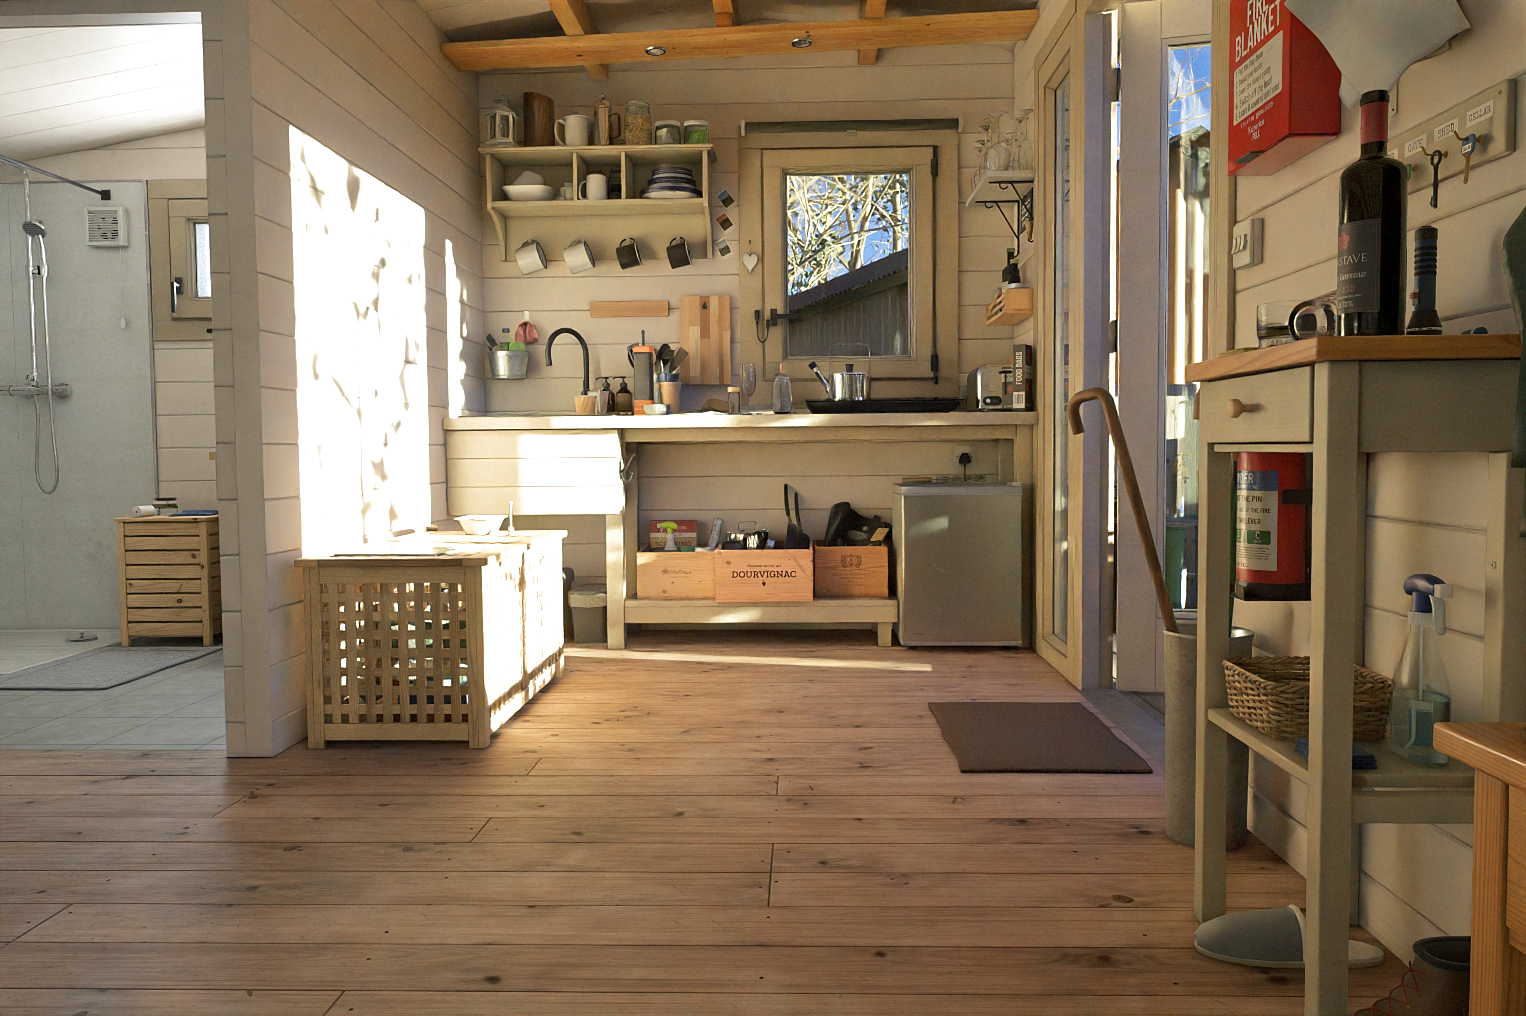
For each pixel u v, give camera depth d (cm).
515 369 455.9
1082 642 348.9
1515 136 137.7
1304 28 181.4
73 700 350.0
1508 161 139.1
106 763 278.1
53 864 209.9
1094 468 346.0
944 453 469.3
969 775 261.4
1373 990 156.8
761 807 239.5
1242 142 201.3
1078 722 307.0
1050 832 222.2
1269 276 210.4
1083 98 341.6
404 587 287.3
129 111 442.8
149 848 218.0
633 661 406.2
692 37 415.3
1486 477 144.2
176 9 273.7
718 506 473.4
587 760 276.9
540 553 350.2
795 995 156.9
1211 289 235.8
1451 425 135.1
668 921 181.8
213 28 273.7
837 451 470.7
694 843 217.8
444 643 324.2
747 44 424.9
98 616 483.7
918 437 424.7
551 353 472.4
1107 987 158.4
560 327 471.6
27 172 475.4
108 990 160.2
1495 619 136.5
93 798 250.1
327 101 318.1
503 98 447.7
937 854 210.7
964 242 464.6
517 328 470.6
